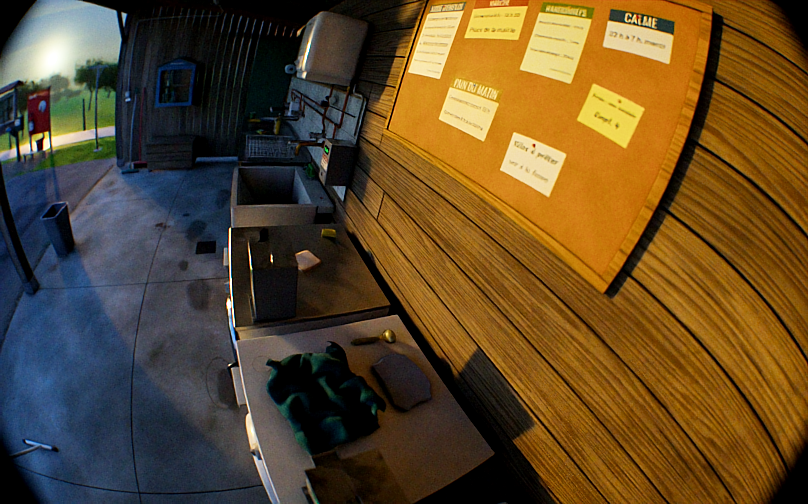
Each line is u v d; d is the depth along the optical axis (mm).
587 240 469
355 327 907
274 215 1450
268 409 573
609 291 440
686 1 159
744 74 131
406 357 836
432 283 914
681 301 311
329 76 1252
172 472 702
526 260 610
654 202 342
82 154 2676
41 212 1304
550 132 512
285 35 3170
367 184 1268
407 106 944
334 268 1133
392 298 1135
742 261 206
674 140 290
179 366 1215
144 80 2339
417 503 1018
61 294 983
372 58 1184
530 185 572
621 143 383
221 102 3311
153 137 2938
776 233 141
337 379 665
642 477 294
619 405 394
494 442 682
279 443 508
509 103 589
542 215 554
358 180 1350
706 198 264
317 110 1913
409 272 1020
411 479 519
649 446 308
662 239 345
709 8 123
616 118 381
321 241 1265
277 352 728
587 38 381
